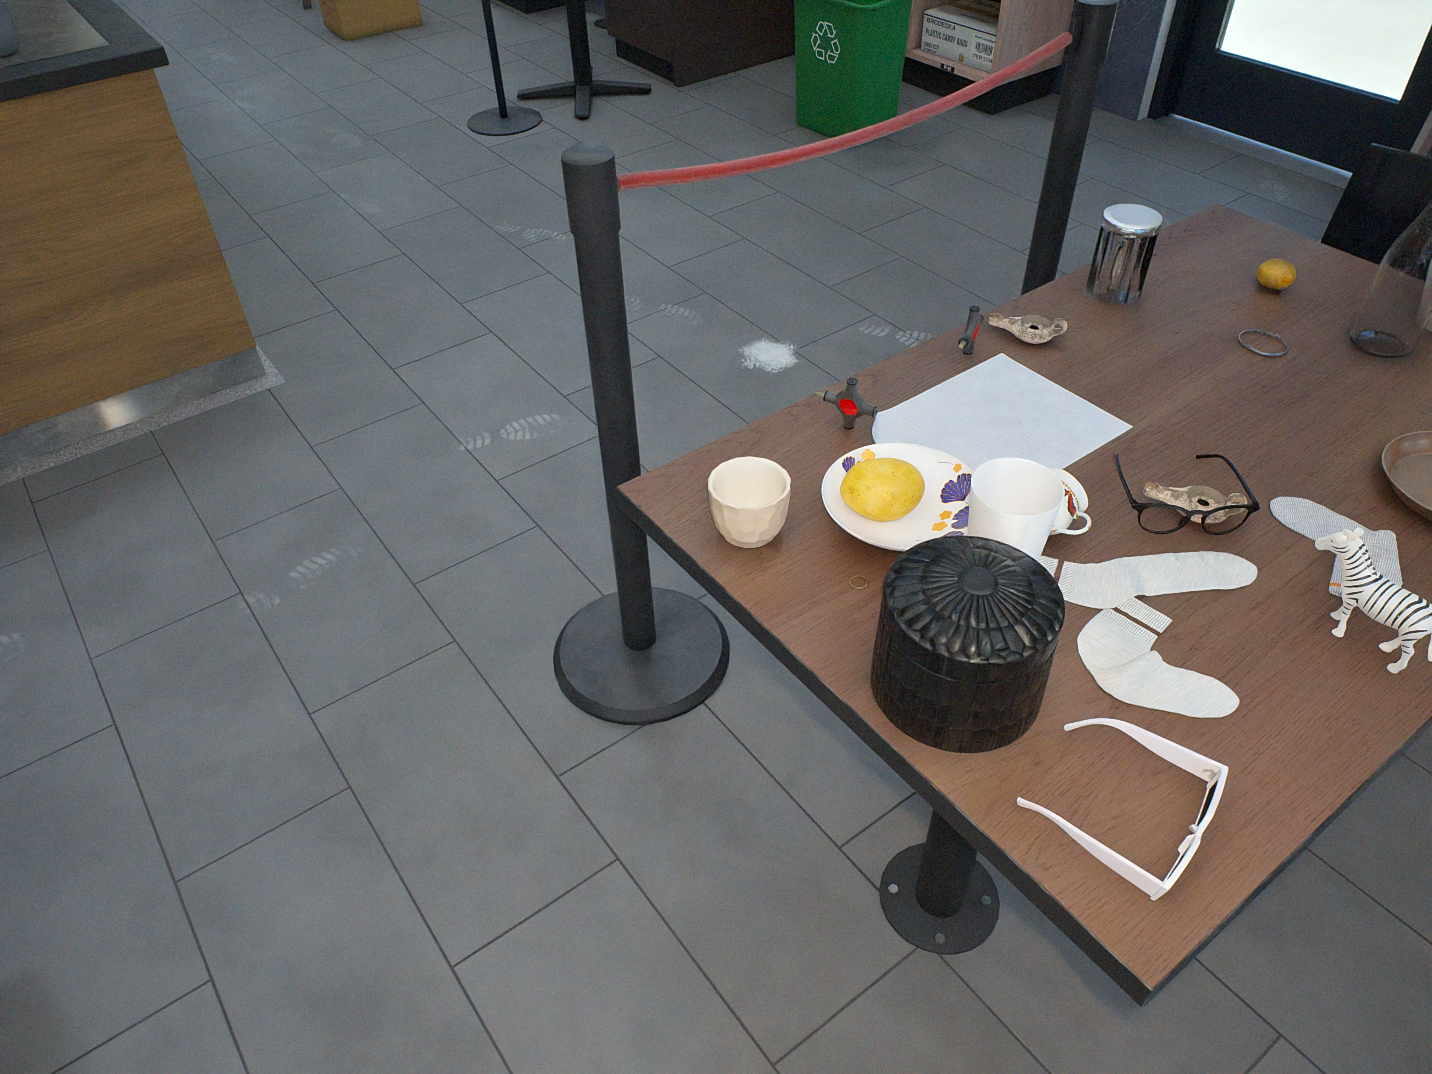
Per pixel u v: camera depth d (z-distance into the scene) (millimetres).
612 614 2076
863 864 1693
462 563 2246
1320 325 1461
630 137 3977
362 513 2378
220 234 3456
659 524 1186
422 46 4859
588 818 1770
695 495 1222
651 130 4023
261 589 2203
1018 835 880
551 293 3104
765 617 1074
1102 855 842
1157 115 3960
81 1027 1529
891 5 3565
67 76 2131
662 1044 1491
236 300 2621
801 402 1356
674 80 4362
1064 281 1571
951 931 1598
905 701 935
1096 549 1136
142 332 2525
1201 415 1312
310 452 2554
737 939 1604
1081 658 1023
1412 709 966
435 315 3026
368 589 2194
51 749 1906
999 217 3397
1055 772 926
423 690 1987
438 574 2222
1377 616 985
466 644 2072
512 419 2634
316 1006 1544
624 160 3817
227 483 2472
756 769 1834
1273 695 983
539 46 4812
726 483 1167
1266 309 1497
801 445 1288
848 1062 1466
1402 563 1108
